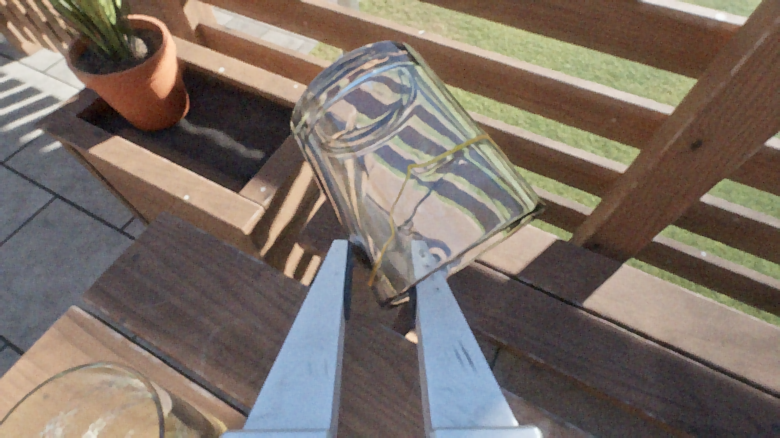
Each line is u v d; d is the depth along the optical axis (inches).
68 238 50.79
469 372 4.81
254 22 74.54
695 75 23.03
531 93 29.07
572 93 27.54
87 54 32.35
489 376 4.76
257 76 36.96
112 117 37.28
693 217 30.63
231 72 37.29
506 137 33.42
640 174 24.50
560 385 41.04
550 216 38.40
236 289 15.59
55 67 68.37
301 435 4.10
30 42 67.56
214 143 35.47
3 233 51.27
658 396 24.60
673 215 25.45
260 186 30.37
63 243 50.42
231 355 14.29
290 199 33.94
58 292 46.99
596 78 65.33
